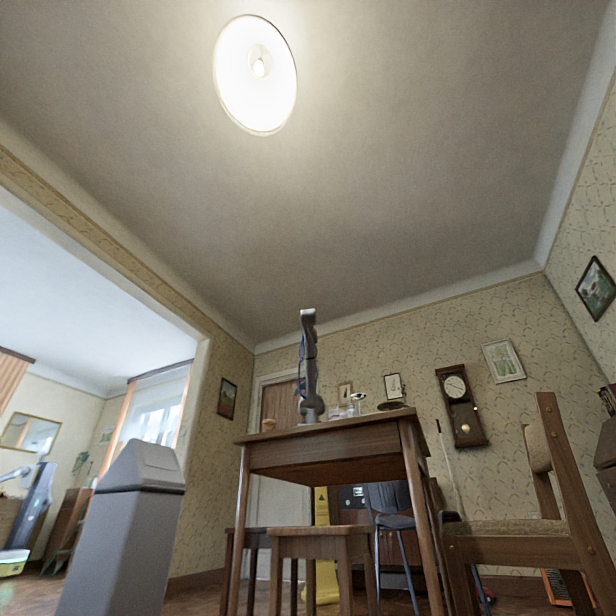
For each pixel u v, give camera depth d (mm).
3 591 2898
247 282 3538
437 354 3356
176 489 1620
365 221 2858
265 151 2302
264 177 2474
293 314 4098
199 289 3623
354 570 2765
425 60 1869
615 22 1718
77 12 1662
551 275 3092
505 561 813
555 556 768
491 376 2995
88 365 5231
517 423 2714
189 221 2814
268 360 4526
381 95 2017
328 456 1044
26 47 1777
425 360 3388
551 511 1099
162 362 5199
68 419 5422
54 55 1810
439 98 2039
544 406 918
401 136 2235
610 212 2093
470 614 802
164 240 2993
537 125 2193
